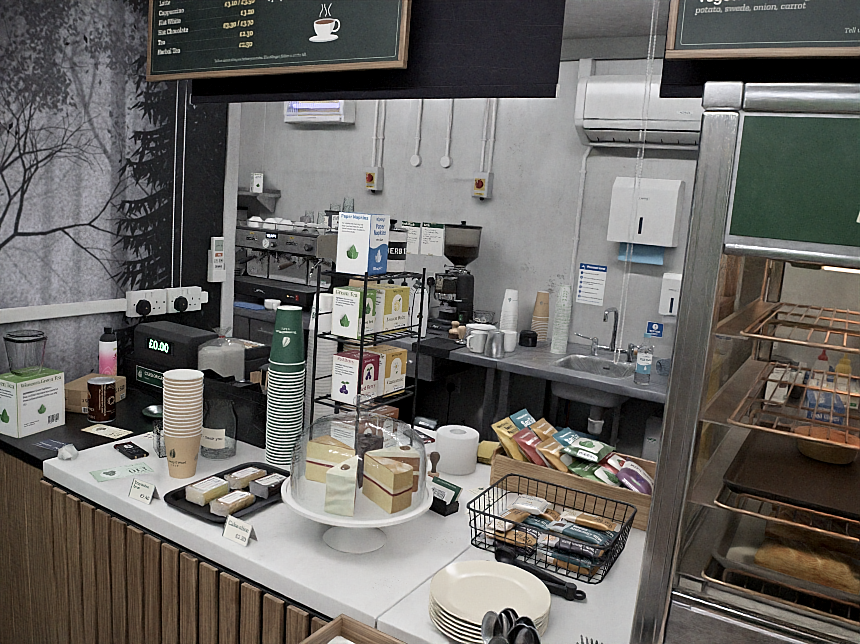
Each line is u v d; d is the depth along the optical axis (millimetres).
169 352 2221
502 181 3909
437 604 1107
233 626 1304
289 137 4698
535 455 1682
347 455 1387
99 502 1533
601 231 3640
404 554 1355
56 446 1741
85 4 2061
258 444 1859
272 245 4140
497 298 3996
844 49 1112
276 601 1236
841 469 1033
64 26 2018
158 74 2003
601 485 1575
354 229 1603
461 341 3440
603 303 3673
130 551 1458
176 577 1387
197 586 1362
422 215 4206
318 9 1675
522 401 3976
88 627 1585
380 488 1321
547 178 3768
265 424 1841
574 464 1661
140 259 2374
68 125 2081
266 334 3923
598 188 3626
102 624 1550
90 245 2206
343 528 1384
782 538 968
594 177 3630
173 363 2218
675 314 3380
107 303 2267
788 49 1157
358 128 4391
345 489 1261
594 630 1146
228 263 2703
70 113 2080
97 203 2205
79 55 2074
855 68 1177
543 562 1357
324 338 1655
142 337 2291
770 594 922
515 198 3878
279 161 4765
